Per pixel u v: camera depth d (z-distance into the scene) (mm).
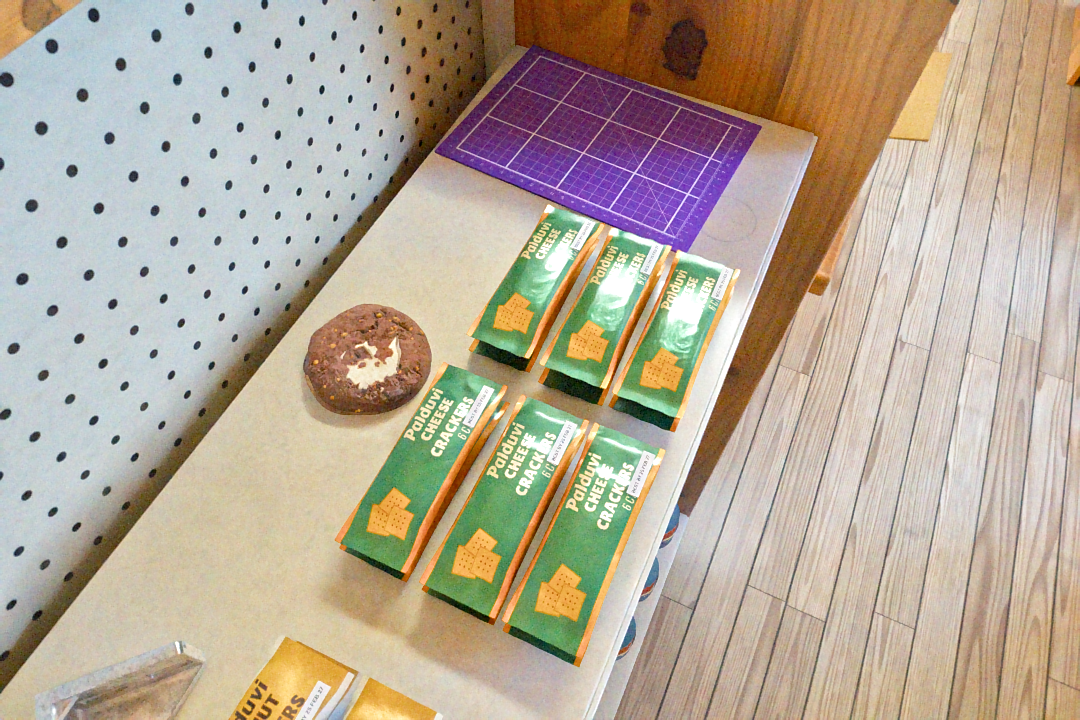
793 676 1401
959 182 2116
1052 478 1624
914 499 1595
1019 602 1479
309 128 501
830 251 845
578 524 416
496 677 413
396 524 420
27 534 405
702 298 504
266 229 499
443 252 579
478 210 604
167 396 469
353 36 508
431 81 631
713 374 521
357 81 532
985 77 2373
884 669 1409
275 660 386
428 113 647
